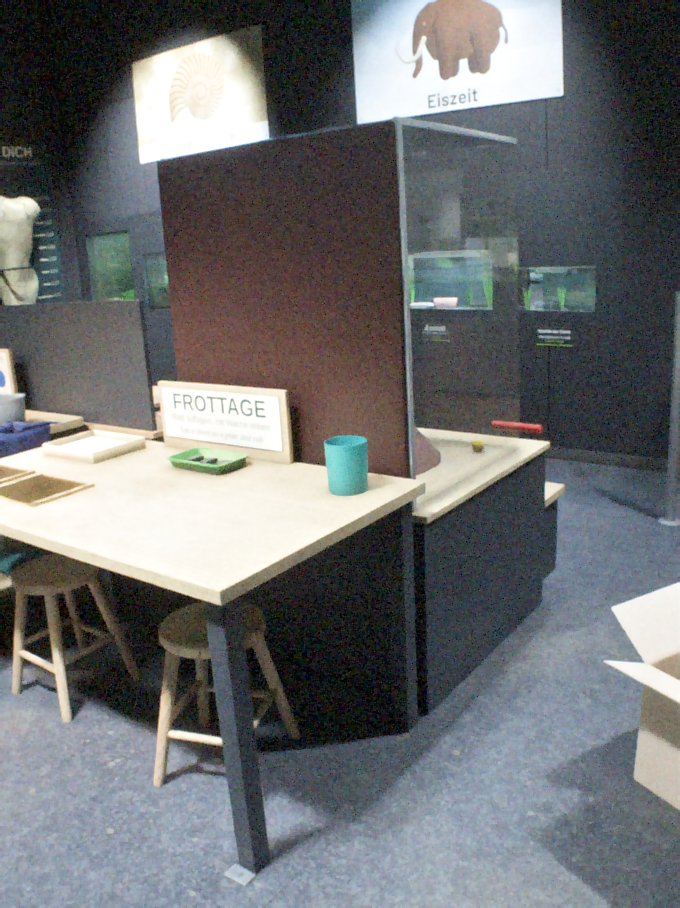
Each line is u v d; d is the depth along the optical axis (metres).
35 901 1.535
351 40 4.485
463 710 2.140
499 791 1.802
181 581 1.429
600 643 2.431
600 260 3.988
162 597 2.715
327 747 2.018
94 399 2.675
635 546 3.153
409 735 2.046
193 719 2.174
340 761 1.958
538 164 4.042
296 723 2.132
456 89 4.185
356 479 1.827
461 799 1.786
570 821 1.682
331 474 1.838
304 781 1.889
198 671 2.035
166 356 6.168
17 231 5.689
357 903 1.504
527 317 4.318
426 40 4.205
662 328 3.890
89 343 2.613
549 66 3.852
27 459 2.365
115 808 1.817
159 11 5.297
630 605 1.805
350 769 1.924
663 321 3.877
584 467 4.247
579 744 1.948
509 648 2.448
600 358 4.130
